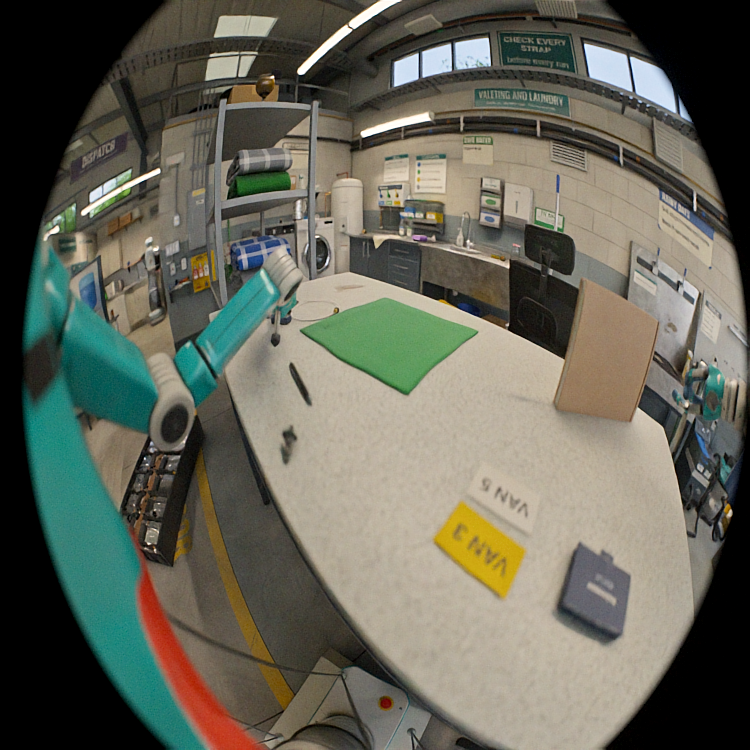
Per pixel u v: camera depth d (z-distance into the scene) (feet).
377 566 0.696
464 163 7.492
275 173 2.984
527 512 0.809
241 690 1.377
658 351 3.677
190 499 3.529
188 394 0.880
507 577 0.622
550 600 0.516
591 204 4.576
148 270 10.010
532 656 0.388
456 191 8.170
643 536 0.506
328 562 0.693
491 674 0.386
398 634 0.524
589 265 5.306
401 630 0.533
